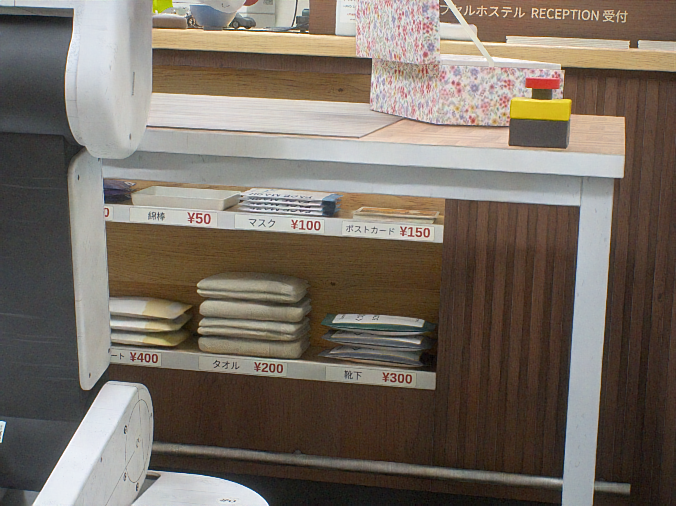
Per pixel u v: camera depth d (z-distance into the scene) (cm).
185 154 186.2
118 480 173.0
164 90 303.4
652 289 274.9
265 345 291.7
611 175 176.7
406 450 287.1
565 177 178.6
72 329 170.1
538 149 178.5
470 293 280.9
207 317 295.4
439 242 280.3
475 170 180.3
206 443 294.0
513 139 181.6
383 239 299.7
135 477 179.4
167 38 281.3
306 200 287.4
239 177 185.4
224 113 214.7
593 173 177.0
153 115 205.2
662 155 271.4
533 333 279.1
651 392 276.8
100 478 166.5
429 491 291.6
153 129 185.7
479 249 278.8
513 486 284.4
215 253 306.1
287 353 291.0
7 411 175.1
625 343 277.1
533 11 281.7
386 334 288.0
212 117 205.8
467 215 278.3
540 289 277.8
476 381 282.2
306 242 302.5
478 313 280.4
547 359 280.0
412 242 298.8
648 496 279.5
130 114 164.3
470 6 283.6
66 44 159.6
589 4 279.8
